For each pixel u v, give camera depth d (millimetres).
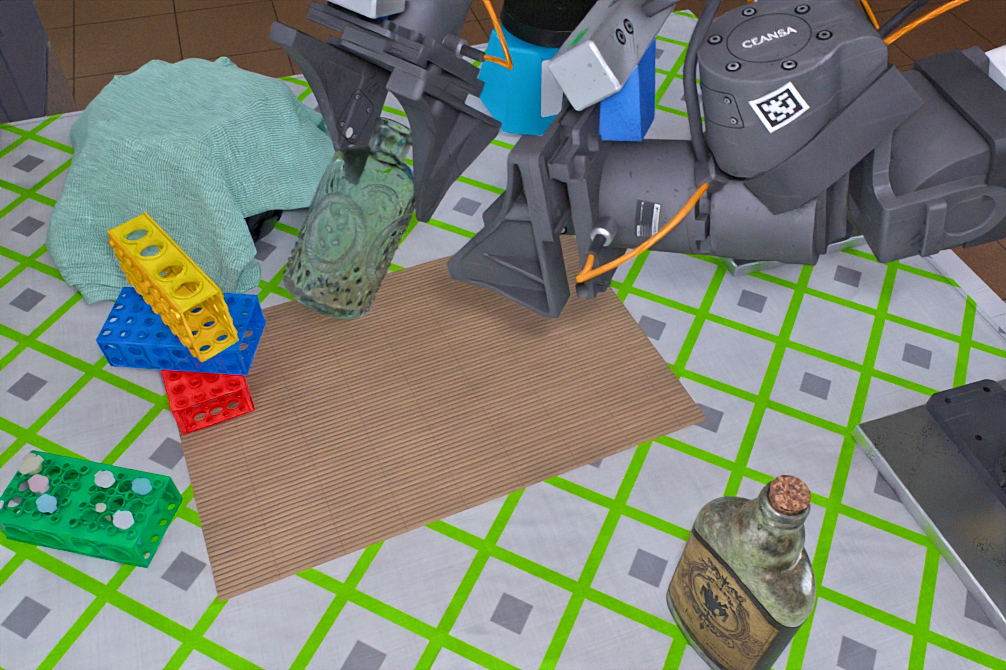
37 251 855
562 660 598
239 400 726
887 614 625
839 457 714
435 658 597
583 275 399
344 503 671
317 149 867
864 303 832
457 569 641
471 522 667
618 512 675
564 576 639
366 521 661
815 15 347
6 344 775
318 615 615
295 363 762
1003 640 614
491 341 784
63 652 594
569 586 634
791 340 798
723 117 356
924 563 652
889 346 796
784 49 339
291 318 797
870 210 391
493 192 930
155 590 625
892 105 348
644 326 806
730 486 693
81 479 643
